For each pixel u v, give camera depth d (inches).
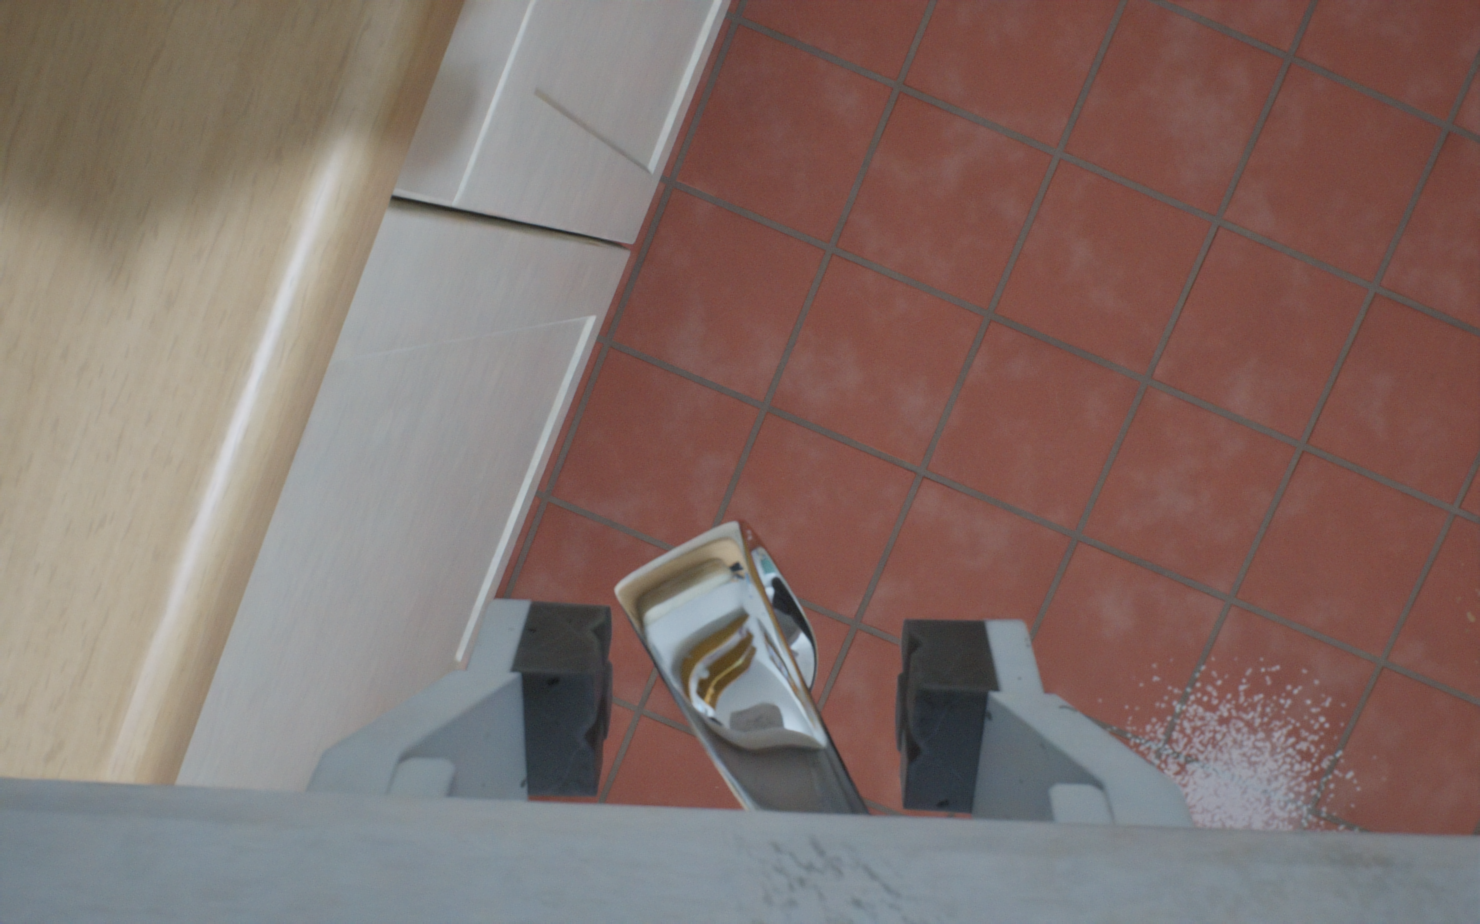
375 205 14.64
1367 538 49.84
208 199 13.78
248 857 4.63
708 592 6.08
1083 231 48.84
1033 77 48.26
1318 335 49.04
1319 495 49.70
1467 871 4.78
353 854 4.66
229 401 14.02
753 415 49.89
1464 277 48.67
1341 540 49.87
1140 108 48.29
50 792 4.90
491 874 4.61
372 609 27.96
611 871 4.64
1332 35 47.82
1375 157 48.27
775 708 5.82
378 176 14.36
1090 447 49.71
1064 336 49.28
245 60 13.61
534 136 24.18
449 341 24.95
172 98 13.67
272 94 13.64
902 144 48.65
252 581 19.28
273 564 19.95
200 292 13.89
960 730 6.33
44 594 14.30
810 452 50.00
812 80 48.46
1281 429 49.46
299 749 26.52
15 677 14.41
